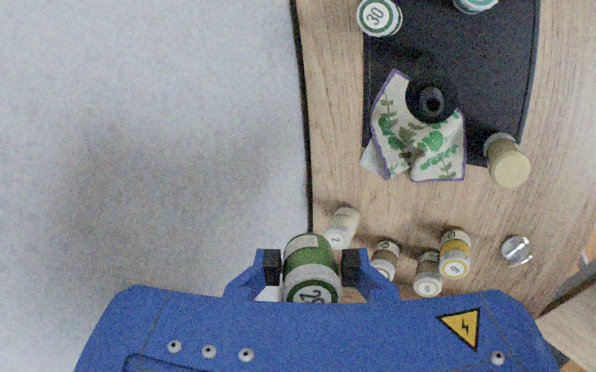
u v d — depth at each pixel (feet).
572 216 0.491
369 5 0.576
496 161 0.522
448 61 0.631
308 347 0.282
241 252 0.885
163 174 0.589
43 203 0.387
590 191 0.431
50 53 0.361
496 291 0.263
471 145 0.676
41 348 0.379
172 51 0.557
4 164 0.330
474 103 0.626
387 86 0.784
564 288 0.673
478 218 0.737
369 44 0.764
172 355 0.295
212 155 0.708
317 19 0.837
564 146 0.469
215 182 0.732
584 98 0.387
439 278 0.778
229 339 0.311
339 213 1.047
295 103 1.046
